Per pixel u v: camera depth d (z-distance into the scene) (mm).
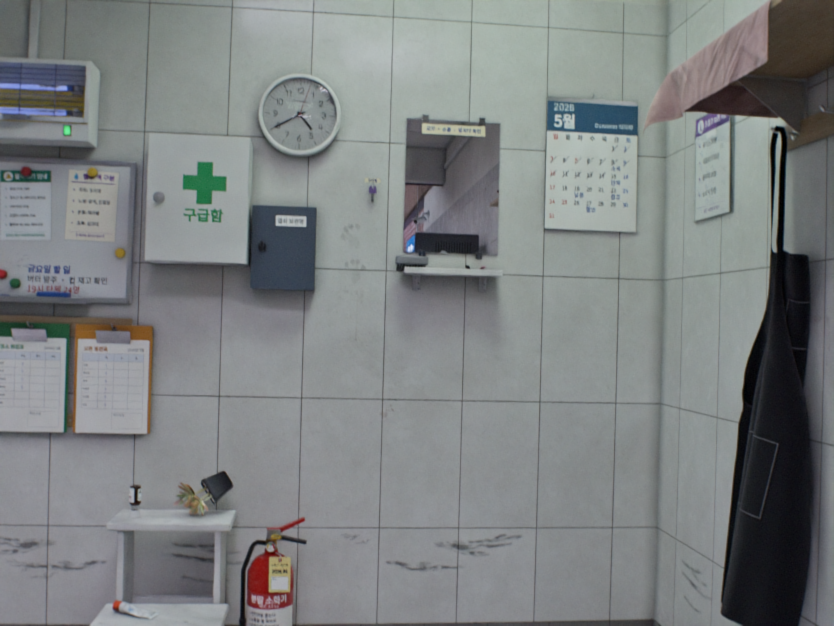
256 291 2578
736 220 2235
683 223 2573
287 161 2593
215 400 2560
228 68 2577
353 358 2607
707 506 2354
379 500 2610
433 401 2632
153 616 2230
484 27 2664
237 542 2562
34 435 2502
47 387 2488
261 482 2572
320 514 2590
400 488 2618
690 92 1820
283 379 2583
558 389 2676
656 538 2705
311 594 2584
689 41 2557
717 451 2305
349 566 2598
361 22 2622
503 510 2652
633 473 2699
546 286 2676
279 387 2582
